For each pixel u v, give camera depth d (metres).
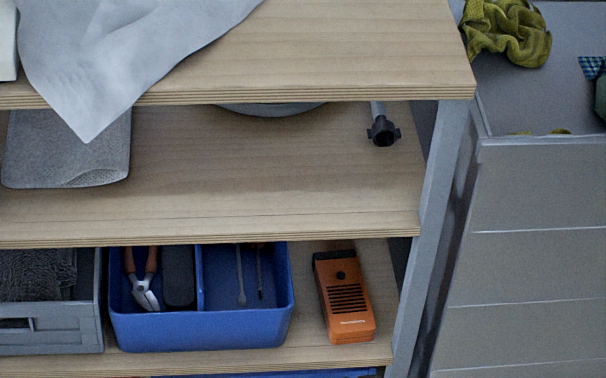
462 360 1.568
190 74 1.158
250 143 1.434
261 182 1.383
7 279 1.509
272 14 1.247
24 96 1.124
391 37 1.230
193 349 1.514
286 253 1.535
